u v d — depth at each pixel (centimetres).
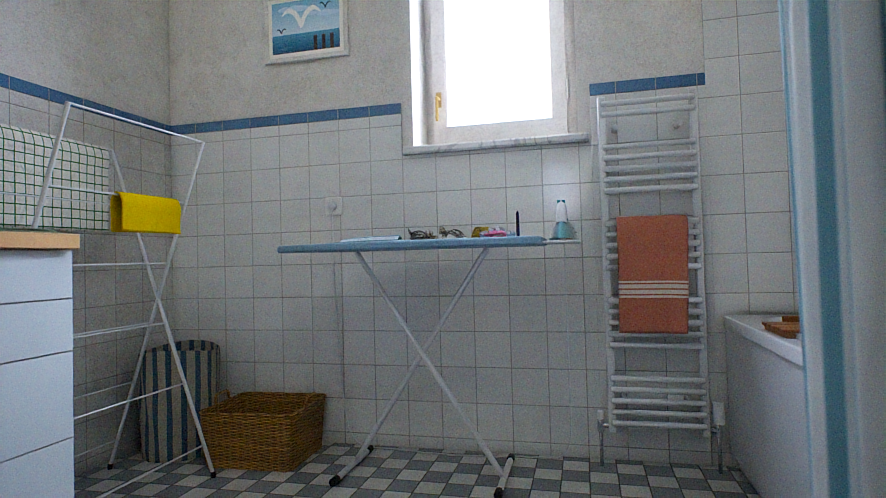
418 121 250.8
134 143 249.6
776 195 205.9
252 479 208.0
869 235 65.8
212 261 264.9
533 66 250.3
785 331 149.8
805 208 81.5
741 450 191.6
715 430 201.7
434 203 238.3
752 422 177.6
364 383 244.6
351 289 247.0
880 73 65.3
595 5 224.2
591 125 222.9
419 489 194.9
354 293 246.6
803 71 81.5
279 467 214.5
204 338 265.1
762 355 165.2
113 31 241.3
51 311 137.2
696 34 214.6
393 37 245.3
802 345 89.5
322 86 253.3
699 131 212.9
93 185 213.2
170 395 228.0
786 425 147.1
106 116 235.1
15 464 127.4
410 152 238.8
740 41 210.0
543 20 249.6
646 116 217.8
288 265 254.9
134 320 246.3
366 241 209.3
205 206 266.4
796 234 89.8
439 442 235.7
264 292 257.7
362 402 244.7
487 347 231.4
